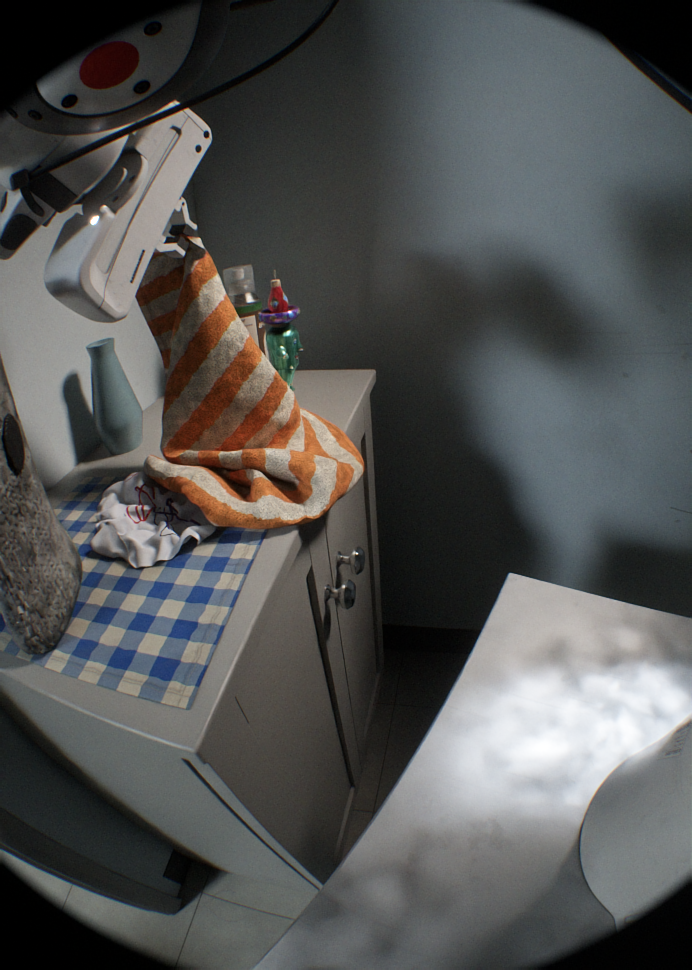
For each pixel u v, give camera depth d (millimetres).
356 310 785
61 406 488
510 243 669
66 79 87
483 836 208
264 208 706
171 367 405
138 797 381
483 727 278
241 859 494
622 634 326
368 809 835
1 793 318
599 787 218
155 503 412
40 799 379
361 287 761
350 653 673
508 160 588
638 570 959
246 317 627
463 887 179
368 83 548
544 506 921
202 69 127
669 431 773
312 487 397
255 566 346
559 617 354
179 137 278
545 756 250
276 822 354
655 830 134
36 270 402
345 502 636
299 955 144
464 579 1062
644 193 553
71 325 484
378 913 170
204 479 389
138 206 279
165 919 555
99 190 257
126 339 602
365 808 837
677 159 492
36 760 396
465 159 603
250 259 762
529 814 215
